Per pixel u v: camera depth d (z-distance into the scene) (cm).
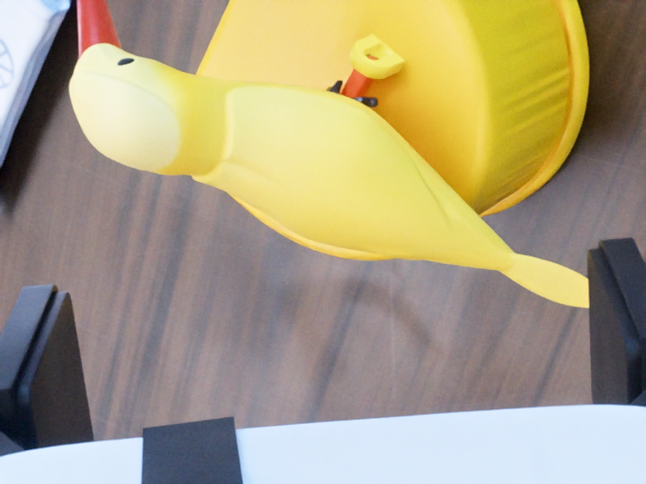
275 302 49.1
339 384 48.8
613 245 25.2
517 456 18.2
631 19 39.2
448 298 45.3
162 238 51.0
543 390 44.5
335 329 48.1
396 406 47.7
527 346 44.3
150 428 19.9
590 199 41.6
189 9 47.2
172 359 52.6
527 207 42.8
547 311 43.5
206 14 46.9
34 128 52.6
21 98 50.5
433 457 18.3
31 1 47.8
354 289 47.2
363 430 19.3
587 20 39.9
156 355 53.0
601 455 18.1
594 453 18.2
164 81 35.0
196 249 50.3
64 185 52.7
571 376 43.8
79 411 26.0
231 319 50.4
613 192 41.1
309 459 18.5
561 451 18.3
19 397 22.6
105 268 53.0
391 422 19.5
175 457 18.8
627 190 40.9
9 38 49.0
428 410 47.1
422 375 46.8
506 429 19.0
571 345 43.5
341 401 48.9
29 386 22.7
